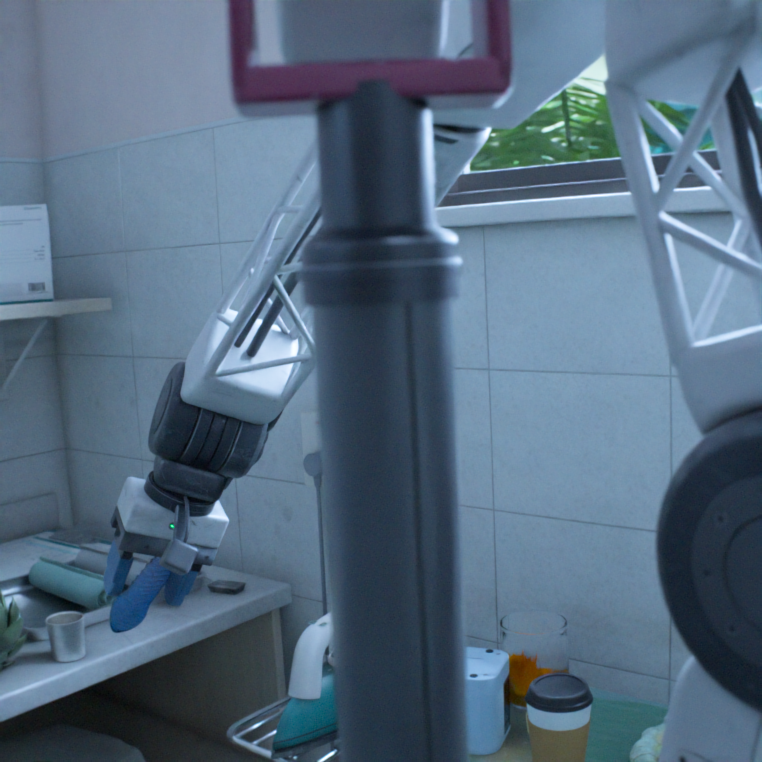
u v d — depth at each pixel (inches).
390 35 15.18
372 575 13.80
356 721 14.29
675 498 16.57
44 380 73.94
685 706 17.34
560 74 21.78
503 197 51.71
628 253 44.75
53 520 74.28
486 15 13.24
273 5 56.43
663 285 17.26
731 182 19.44
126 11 64.83
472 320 50.58
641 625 46.64
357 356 13.44
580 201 44.44
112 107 66.91
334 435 13.84
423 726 14.08
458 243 50.51
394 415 13.48
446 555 14.06
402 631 13.85
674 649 45.68
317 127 13.76
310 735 43.05
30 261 64.37
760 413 15.39
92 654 48.91
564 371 47.66
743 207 19.29
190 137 62.15
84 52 68.26
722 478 15.76
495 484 50.96
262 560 62.88
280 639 60.36
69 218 71.52
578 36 20.55
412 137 13.41
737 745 16.48
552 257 47.23
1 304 64.02
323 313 13.70
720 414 16.48
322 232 13.76
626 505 46.41
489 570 51.88
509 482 50.41
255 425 34.61
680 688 17.50
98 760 59.22
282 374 32.70
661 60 16.59
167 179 64.03
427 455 13.70
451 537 14.14
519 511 50.24
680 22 16.11
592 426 47.04
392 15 14.87
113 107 66.84
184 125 62.46
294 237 26.42
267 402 32.11
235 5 12.96
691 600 16.50
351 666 14.21
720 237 41.94
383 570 13.75
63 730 63.94
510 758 39.73
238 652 62.19
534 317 48.28
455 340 51.39
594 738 40.87
